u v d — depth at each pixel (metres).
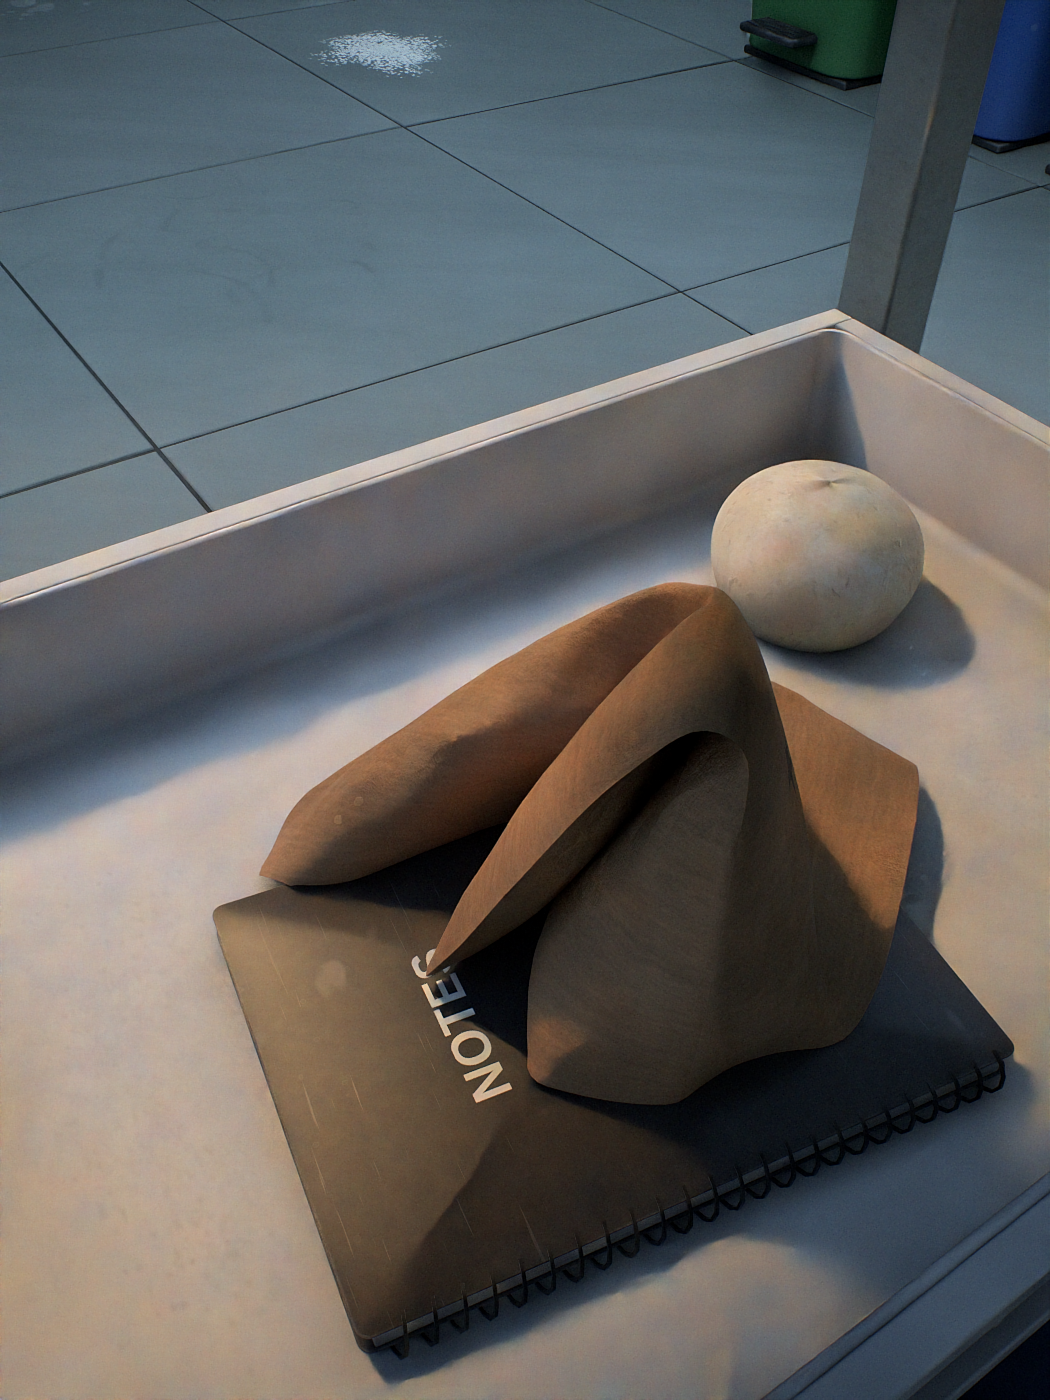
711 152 1.600
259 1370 0.325
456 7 2.064
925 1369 0.266
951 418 0.573
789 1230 0.355
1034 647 0.543
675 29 1.993
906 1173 0.368
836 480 0.525
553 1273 0.334
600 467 0.577
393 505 0.520
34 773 0.479
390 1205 0.347
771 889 0.343
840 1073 0.379
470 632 0.543
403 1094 0.371
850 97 1.768
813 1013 0.376
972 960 0.423
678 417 0.587
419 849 0.429
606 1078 0.365
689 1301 0.340
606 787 0.321
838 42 1.753
